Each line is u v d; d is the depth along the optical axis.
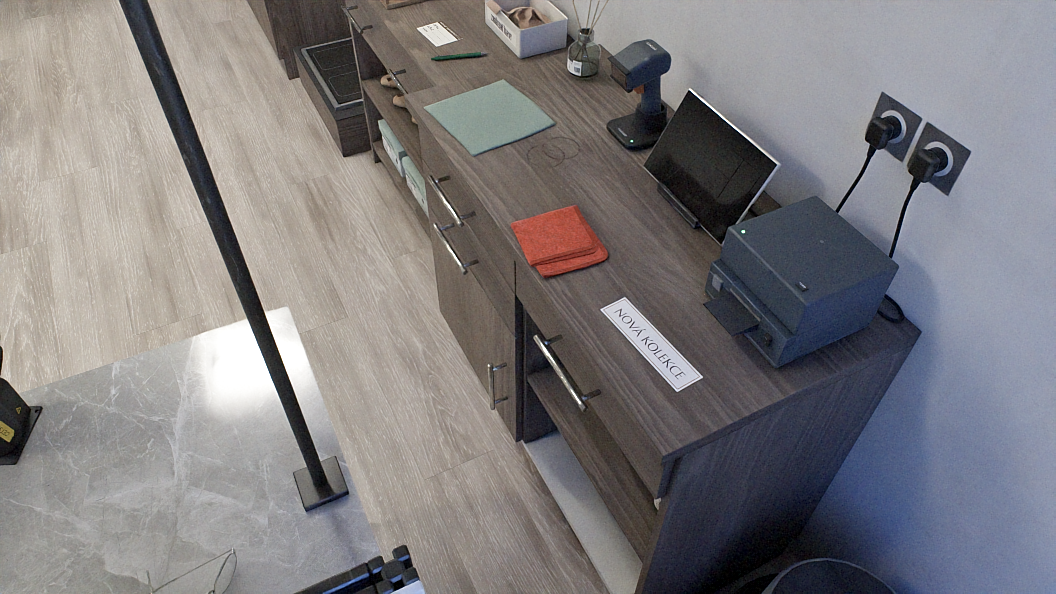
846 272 1.083
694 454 1.086
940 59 1.012
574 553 1.769
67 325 2.220
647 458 1.140
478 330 1.813
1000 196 1.000
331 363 2.137
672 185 1.388
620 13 1.671
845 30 1.137
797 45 1.233
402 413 2.026
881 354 1.172
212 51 3.272
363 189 2.656
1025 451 1.099
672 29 1.520
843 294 1.068
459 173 1.452
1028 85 0.918
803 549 1.732
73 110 2.960
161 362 1.166
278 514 0.998
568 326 1.197
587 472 1.499
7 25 3.402
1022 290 1.017
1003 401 1.104
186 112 0.591
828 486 1.552
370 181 2.686
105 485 1.024
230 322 2.235
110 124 2.900
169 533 0.979
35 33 3.358
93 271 2.370
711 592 1.699
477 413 2.029
